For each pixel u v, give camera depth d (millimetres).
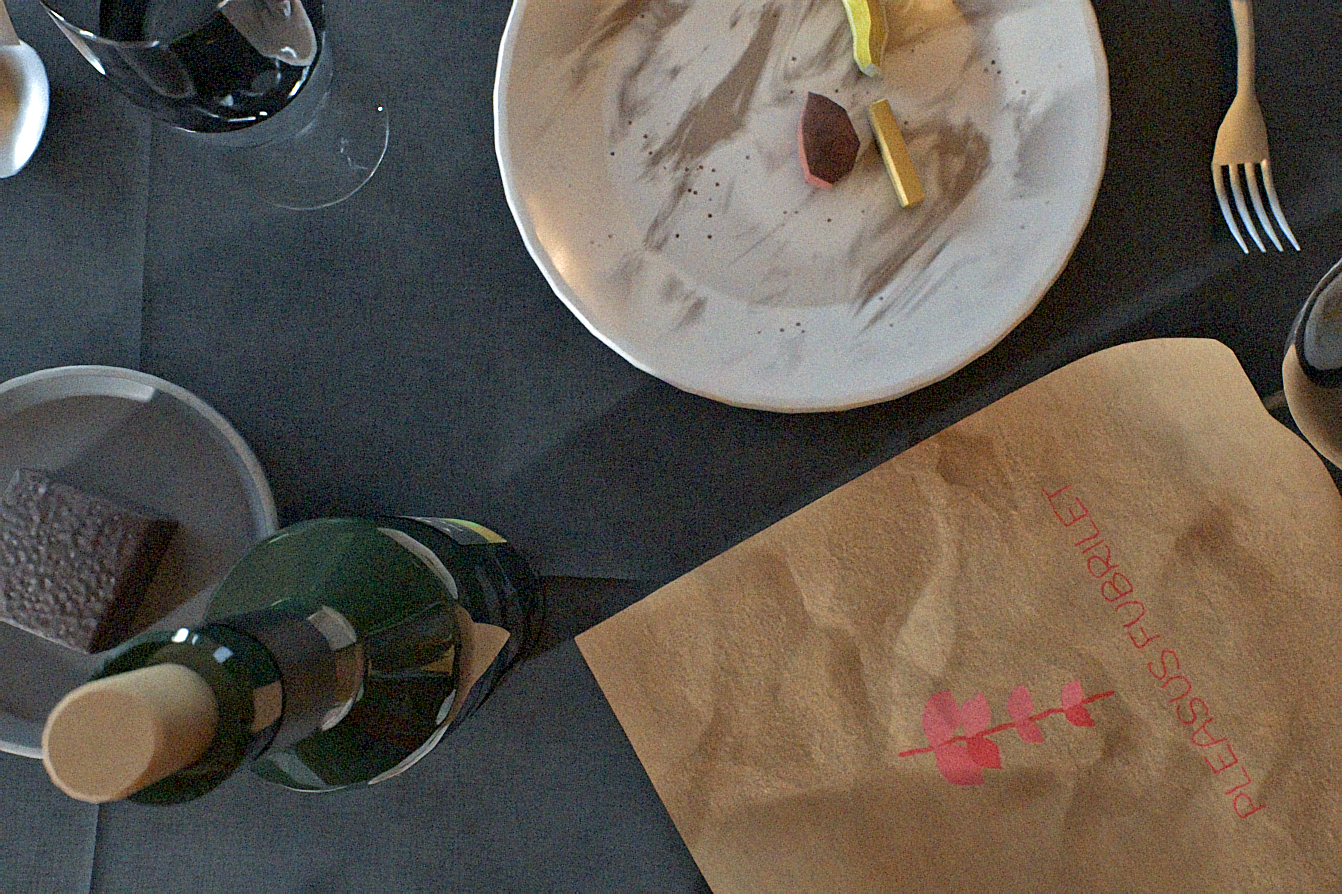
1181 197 512
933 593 497
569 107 500
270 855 491
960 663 495
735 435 504
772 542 498
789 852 483
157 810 492
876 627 496
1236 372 452
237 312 509
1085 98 493
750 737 493
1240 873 488
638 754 492
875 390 482
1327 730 493
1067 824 490
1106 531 499
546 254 487
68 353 508
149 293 510
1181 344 463
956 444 501
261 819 492
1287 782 491
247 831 492
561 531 501
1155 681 494
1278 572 497
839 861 484
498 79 493
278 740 223
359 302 509
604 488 502
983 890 488
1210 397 474
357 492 503
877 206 501
